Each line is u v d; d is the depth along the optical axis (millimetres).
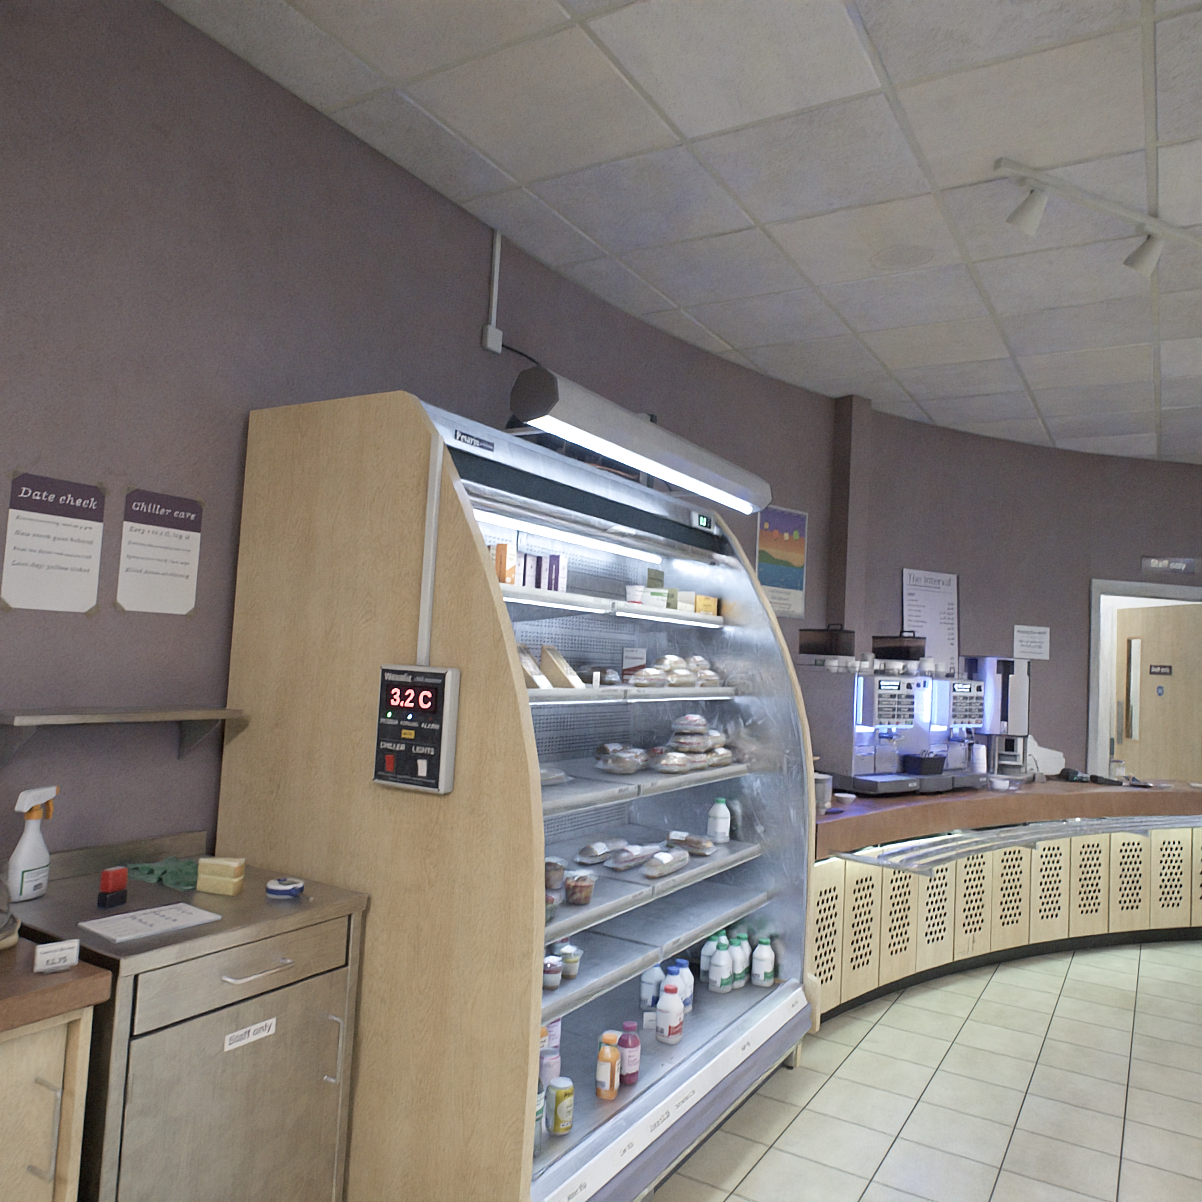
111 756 2237
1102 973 4648
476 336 3389
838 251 3483
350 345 2869
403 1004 2068
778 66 2424
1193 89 2426
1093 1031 3873
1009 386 4998
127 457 2260
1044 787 4963
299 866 2270
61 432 2125
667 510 3341
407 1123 2036
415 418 2192
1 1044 1490
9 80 2019
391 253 3015
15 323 2037
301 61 2513
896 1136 2913
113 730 2240
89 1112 1640
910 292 3828
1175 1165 2828
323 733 2264
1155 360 4495
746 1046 2855
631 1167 2213
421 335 3141
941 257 3487
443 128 2800
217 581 2479
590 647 3522
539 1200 1958
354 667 2229
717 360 4748
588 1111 2383
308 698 2301
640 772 3140
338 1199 2063
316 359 2756
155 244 2315
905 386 5097
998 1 2149
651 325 4361
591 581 3521
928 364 4714
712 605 3612
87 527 2177
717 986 3282
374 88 2618
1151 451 6231
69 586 2143
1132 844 5112
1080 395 5095
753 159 2882
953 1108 3121
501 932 1949
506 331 3542
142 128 2281
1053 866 4816
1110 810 4941
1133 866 5088
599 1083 2457
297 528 2371
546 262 3722
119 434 2242
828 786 3959
